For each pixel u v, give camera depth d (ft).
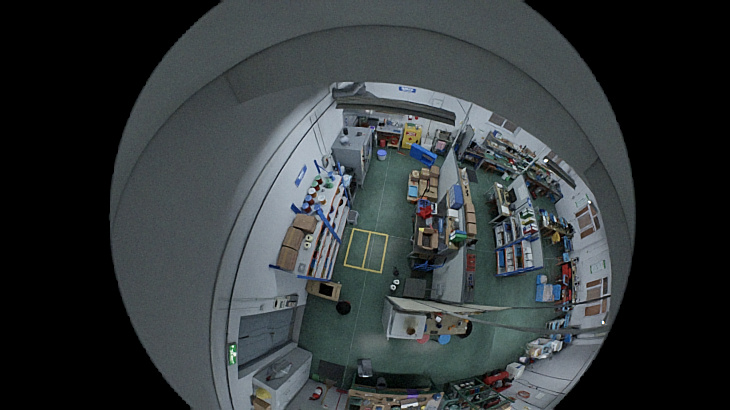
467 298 8.033
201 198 2.365
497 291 10.216
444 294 8.071
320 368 7.774
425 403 4.619
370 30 1.283
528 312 8.650
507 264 9.723
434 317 7.819
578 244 8.311
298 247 7.035
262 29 0.305
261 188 4.850
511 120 2.023
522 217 8.993
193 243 2.167
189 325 1.387
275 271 6.379
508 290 10.108
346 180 11.361
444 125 14.342
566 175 3.374
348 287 10.885
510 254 9.678
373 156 16.637
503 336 8.116
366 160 11.810
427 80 2.034
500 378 4.980
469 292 8.099
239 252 4.055
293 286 8.267
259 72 1.884
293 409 3.210
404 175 15.465
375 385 7.221
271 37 0.652
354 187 13.457
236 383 2.003
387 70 2.019
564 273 8.782
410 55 1.648
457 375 7.076
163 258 1.119
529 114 1.638
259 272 5.187
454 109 12.176
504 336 8.092
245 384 2.450
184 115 1.074
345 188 10.894
